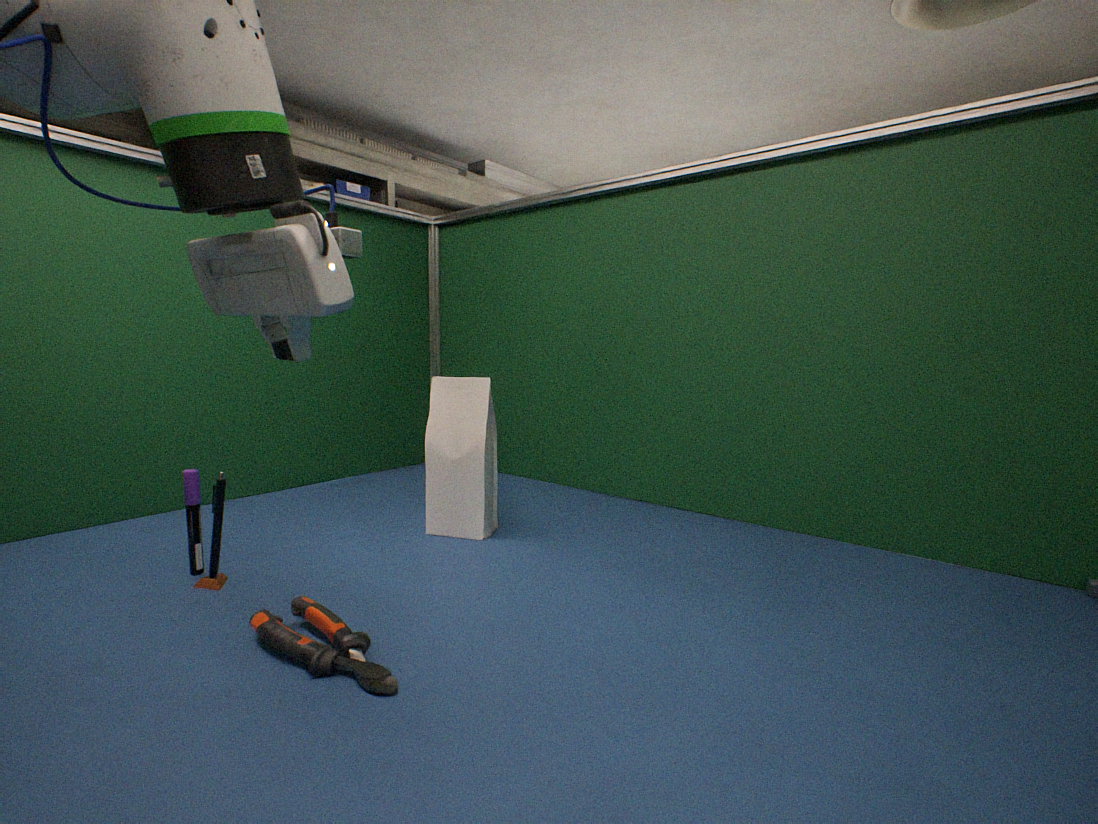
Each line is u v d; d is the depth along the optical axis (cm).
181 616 62.3
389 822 35.6
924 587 71.8
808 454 90.7
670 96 272.8
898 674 52.4
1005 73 247.0
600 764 40.8
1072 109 68.3
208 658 54.0
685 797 37.8
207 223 102.2
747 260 94.1
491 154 357.5
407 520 97.3
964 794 38.3
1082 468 70.4
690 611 64.6
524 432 128.9
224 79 42.7
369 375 131.1
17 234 82.8
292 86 266.1
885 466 84.0
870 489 85.5
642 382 108.6
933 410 79.7
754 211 92.8
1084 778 39.9
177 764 40.4
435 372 143.9
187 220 99.7
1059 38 219.1
